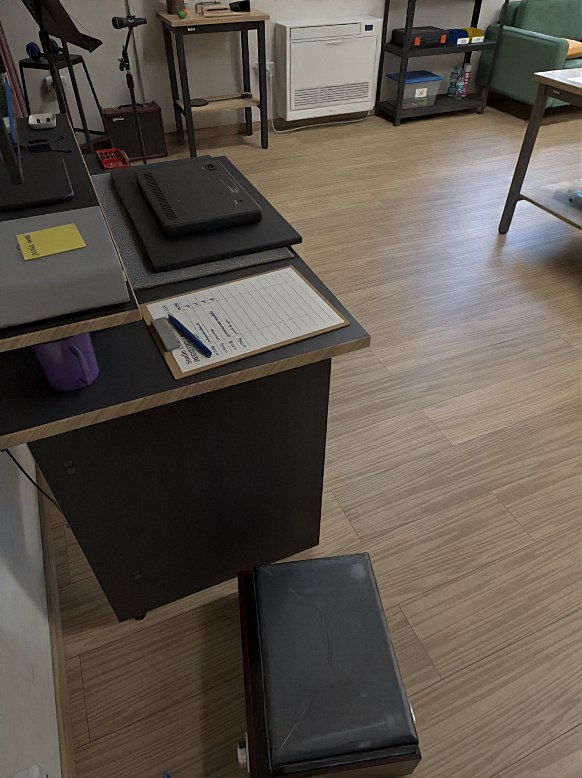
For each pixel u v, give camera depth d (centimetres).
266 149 377.7
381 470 163.4
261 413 99.9
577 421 178.8
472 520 150.1
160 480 100.5
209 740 110.7
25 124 126.3
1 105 72.3
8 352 86.3
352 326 91.5
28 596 112.7
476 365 200.5
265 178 337.7
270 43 374.2
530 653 123.5
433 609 131.2
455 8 410.3
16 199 91.3
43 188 94.8
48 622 122.1
